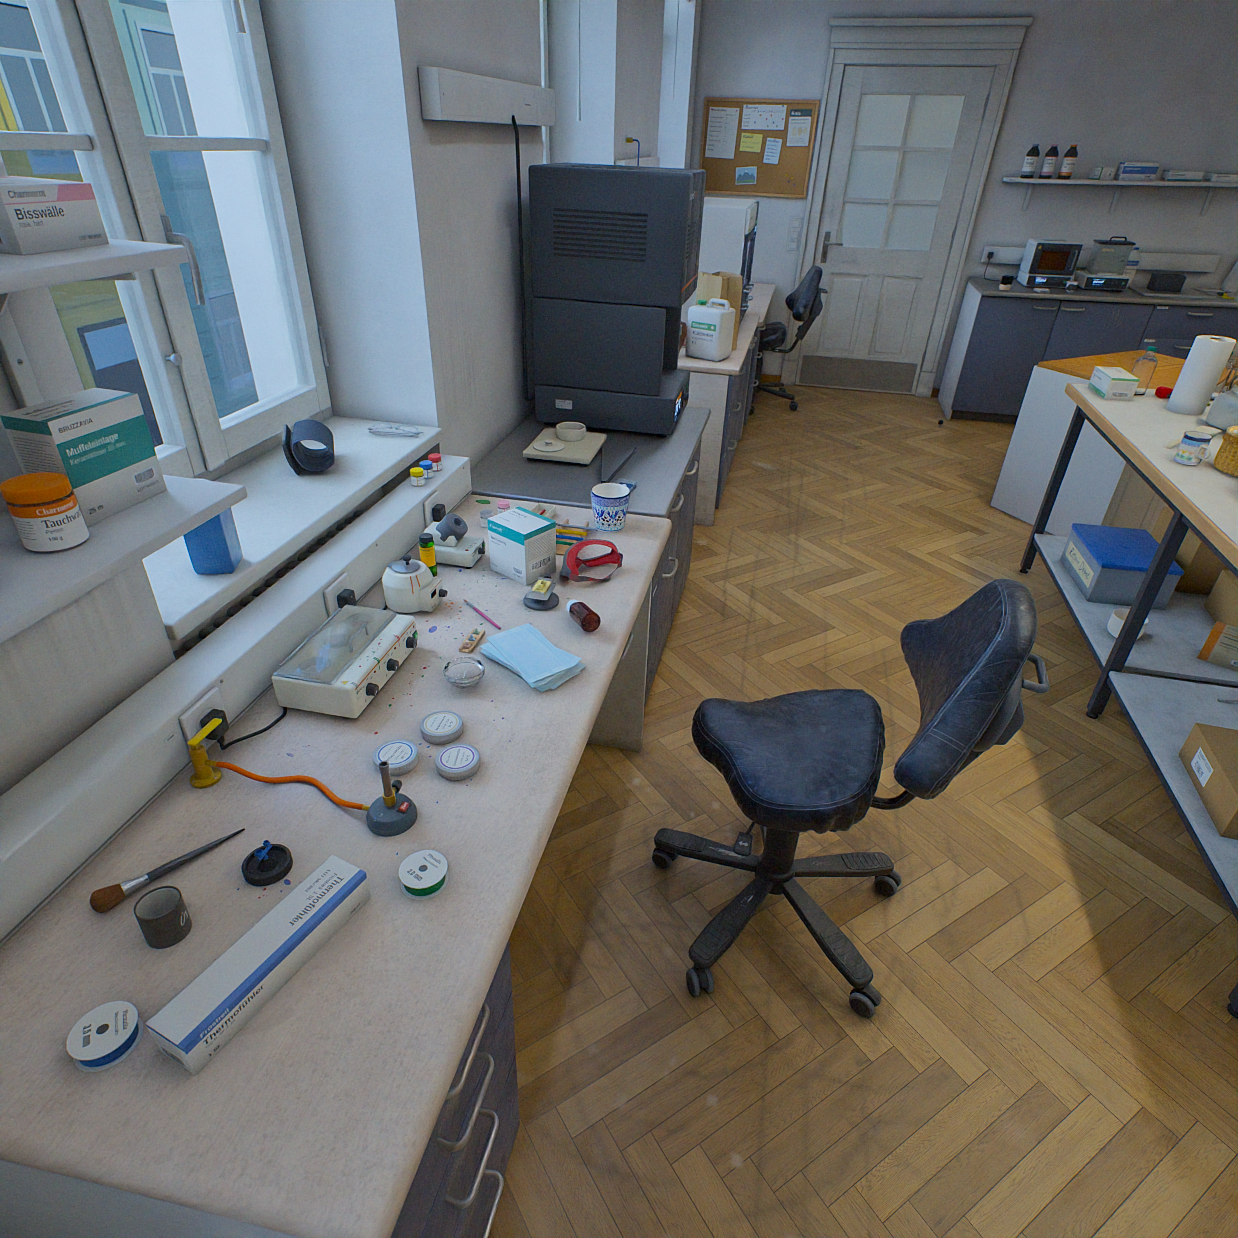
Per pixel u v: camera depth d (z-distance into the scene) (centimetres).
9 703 106.7
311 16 178.5
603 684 148.8
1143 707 251.9
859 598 347.9
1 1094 84.1
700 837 209.8
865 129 555.0
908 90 538.2
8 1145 80.5
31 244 83.6
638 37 384.1
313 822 116.5
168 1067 86.5
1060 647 319.4
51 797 105.0
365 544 170.8
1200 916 209.9
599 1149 156.2
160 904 100.6
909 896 210.7
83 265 82.4
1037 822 235.9
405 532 186.7
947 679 149.7
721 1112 162.8
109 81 141.2
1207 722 246.6
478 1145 122.4
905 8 517.9
